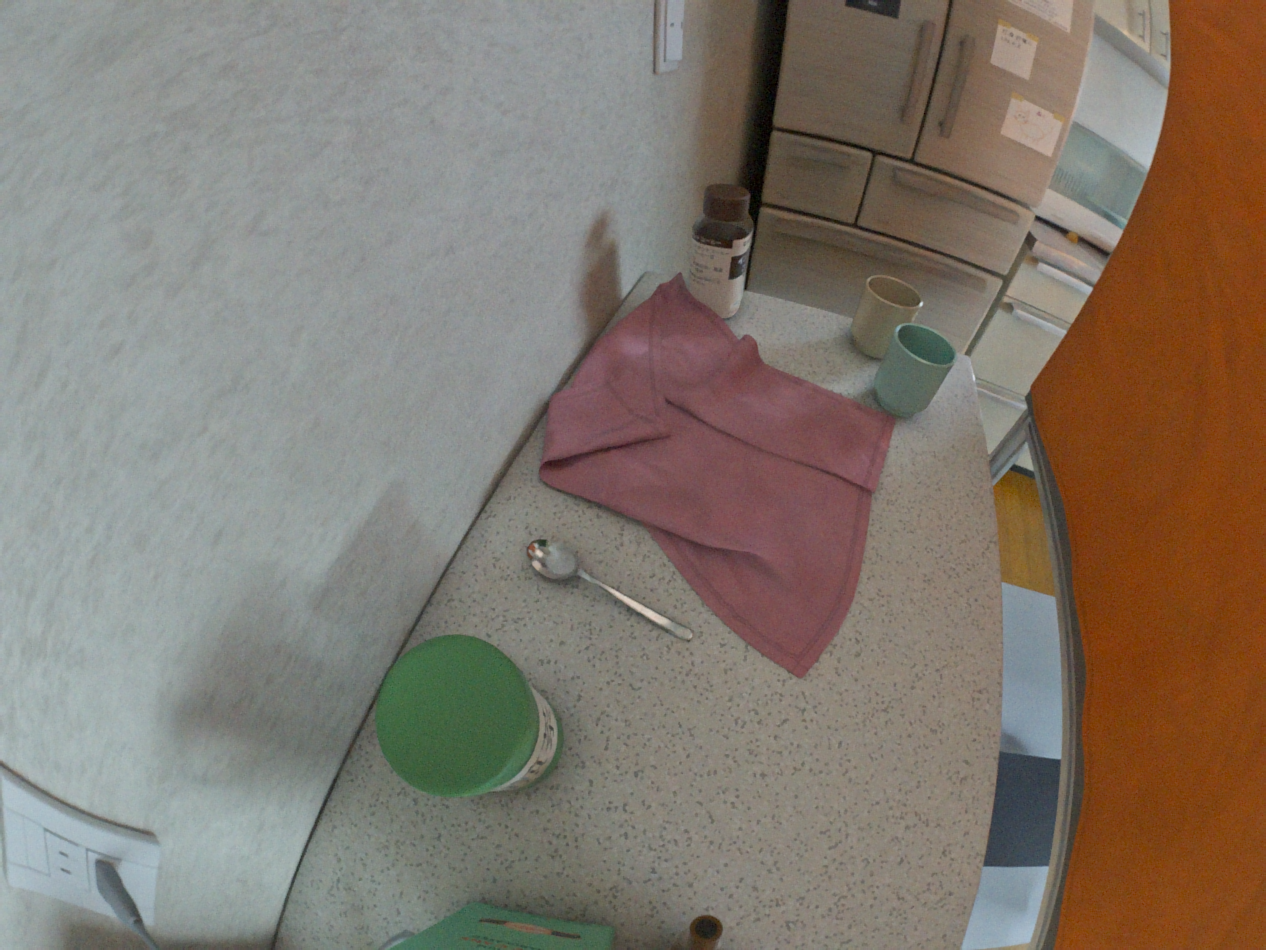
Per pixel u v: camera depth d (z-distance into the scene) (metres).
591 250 0.426
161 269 0.095
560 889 0.225
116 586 0.103
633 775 0.268
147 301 0.094
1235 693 0.152
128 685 0.106
